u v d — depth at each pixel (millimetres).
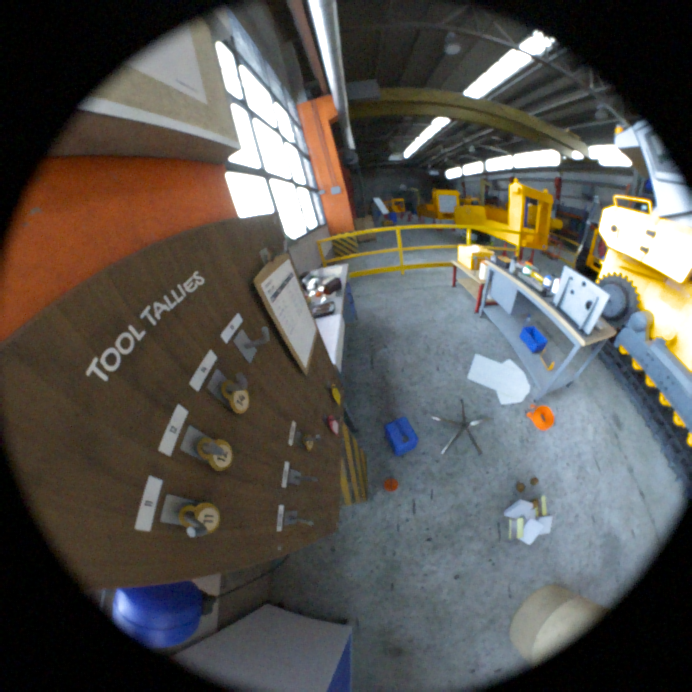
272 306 291
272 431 255
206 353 158
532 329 1507
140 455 55
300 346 388
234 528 107
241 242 220
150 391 82
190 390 128
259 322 271
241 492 147
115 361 53
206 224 143
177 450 92
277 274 314
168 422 93
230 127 88
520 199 2094
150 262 80
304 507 266
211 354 164
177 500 66
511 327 1731
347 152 3826
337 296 1489
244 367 222
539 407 1046
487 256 2105
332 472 468
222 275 186
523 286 1177
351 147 3612
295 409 348
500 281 1631
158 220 83
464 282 2720
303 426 366
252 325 251
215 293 175
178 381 115
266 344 285
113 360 51
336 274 1918
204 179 124
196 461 108
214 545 70
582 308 598
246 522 128
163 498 56
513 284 1348
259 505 164
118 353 56
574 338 677
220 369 177
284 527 186
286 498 227
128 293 63
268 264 283
